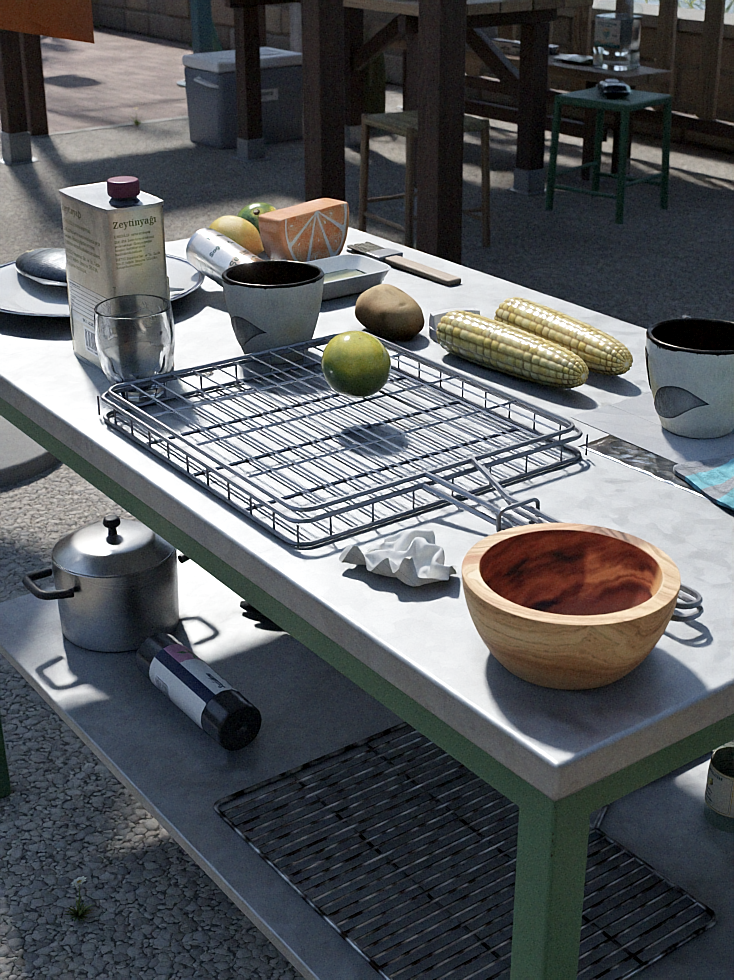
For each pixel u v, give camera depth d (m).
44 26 2.658
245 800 1.498
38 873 1.841
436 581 1.007
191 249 1.659
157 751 1.580
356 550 1.031
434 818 1.460
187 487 1.172
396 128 4.480
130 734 1.611
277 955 1.703
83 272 1.407
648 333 1.254
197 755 1.573
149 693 1.689
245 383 1.315
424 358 1.373
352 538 1.085
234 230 1.780
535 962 0.926
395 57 7.910
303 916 1.334
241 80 5.927
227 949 1.712
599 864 1.393
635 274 4.418
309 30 3.988
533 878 0.903
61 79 8.301
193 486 1.174
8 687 2.253
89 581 1.729
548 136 6.546
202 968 1.683
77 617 1.762
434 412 1.316
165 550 1.779
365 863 1.396
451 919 1.329
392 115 4.650
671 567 0.905
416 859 1.409
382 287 1.528
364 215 4.785
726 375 1.216
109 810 1.963
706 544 1.073
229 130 6.259
